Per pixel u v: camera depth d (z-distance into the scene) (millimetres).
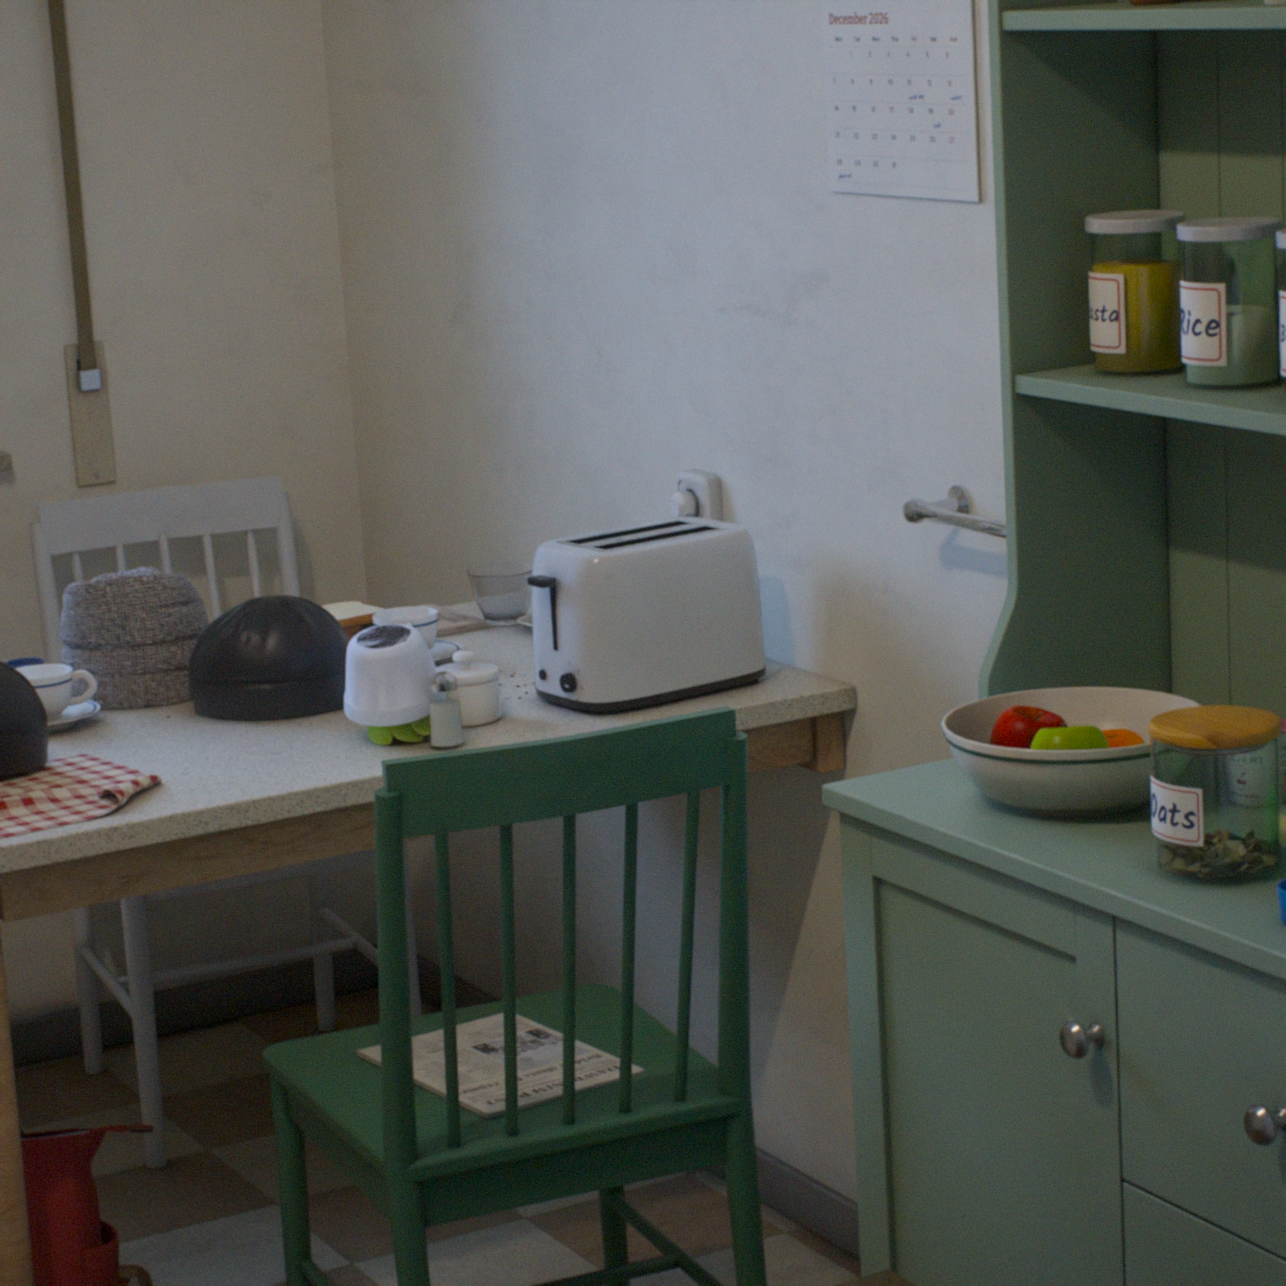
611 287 4301
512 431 4629
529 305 4520
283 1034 5088
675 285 4149
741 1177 3414
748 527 4082
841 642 3928
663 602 3839
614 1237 3831
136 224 4897
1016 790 2974
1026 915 2902
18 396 4851
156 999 5102
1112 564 3253
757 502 4053
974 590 3658
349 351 5092
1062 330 3177
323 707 3922
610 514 4404
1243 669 3205
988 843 2925
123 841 3485
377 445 5053
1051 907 2865
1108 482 3234
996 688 3208
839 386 3842
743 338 4020
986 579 3634
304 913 5219
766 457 4016
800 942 4130
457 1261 4171
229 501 4898
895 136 3645
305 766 3678
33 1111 4812
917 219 3643
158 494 4864
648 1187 4379
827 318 3842
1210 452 3198
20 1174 3547
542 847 4756
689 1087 3435
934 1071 3095
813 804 4047
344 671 3947
